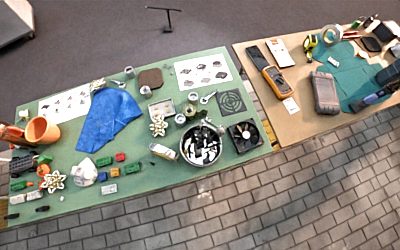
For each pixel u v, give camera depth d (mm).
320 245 1165
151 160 696
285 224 1231
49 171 680
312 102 779
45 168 664
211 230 1234
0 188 1339
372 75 834
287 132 728
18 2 1785
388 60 878
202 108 773
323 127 733
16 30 1796
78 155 705
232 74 836
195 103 769
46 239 1200
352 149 1426
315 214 1247
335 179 1338
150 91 779
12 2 1657
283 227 1224
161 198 1322
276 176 1365
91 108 781
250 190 1337
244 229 1230
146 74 832
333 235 1185
